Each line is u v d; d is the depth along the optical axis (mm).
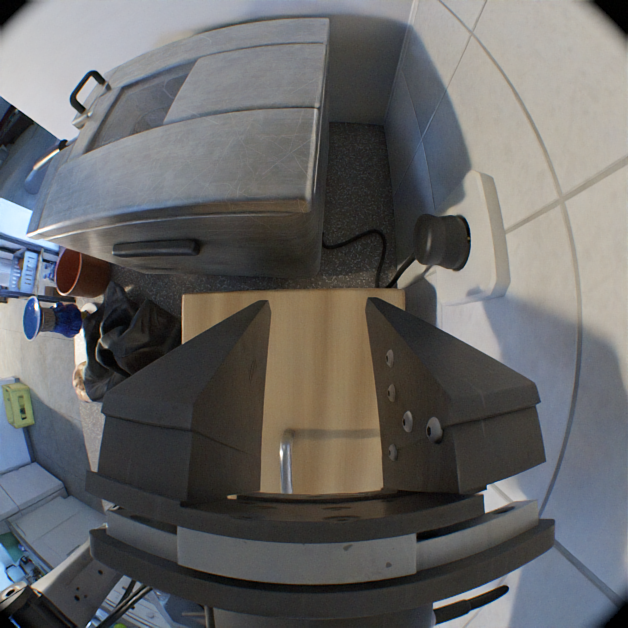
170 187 134
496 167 114
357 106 367
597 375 54
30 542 479
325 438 219
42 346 1390
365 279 372
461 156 154
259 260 269
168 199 134
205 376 57
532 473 79
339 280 374
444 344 69
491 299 138
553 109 52
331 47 234
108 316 339
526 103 68
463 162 153
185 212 147
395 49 222
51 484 1174
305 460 219
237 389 75
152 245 200
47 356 1382
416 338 75
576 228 63
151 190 135
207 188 132
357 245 375
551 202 76
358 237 369
